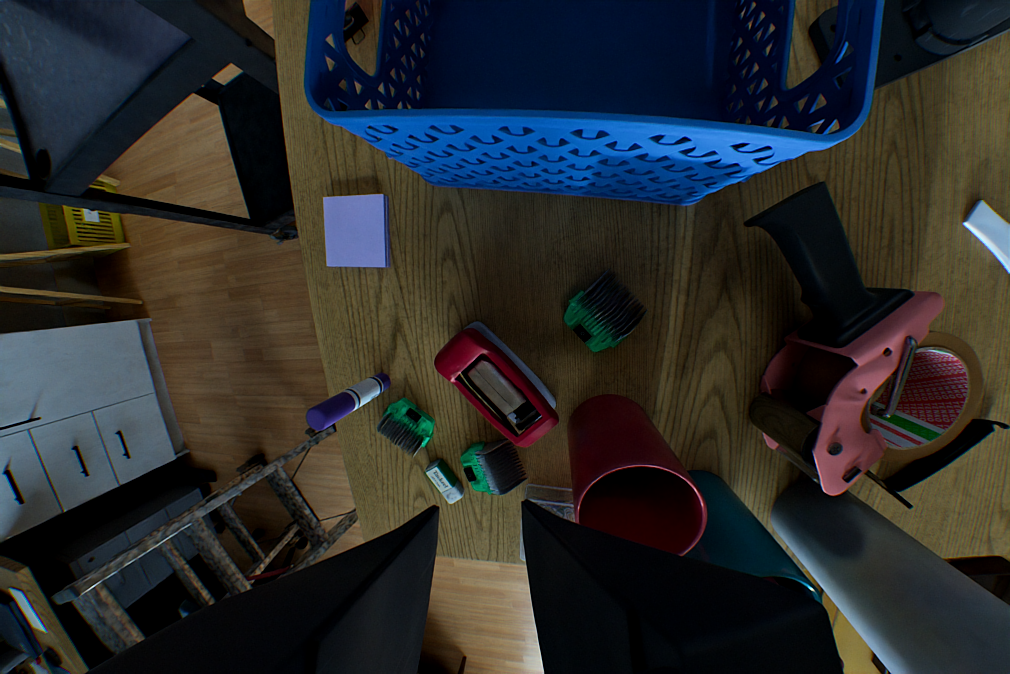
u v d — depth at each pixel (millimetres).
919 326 139
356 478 304
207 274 1209
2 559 761
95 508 1097
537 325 240
